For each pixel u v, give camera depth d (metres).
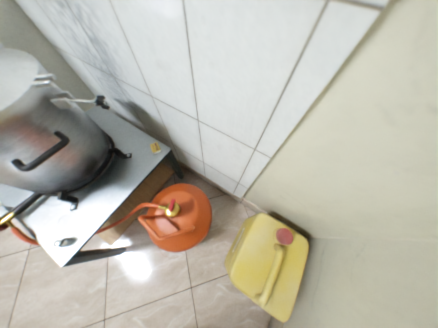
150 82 0.445
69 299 0.695
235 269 0.527
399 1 0.138
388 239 0.413
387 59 0.169
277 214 0.753
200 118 0.445
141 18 0.290
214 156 0.600
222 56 0.259
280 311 0.478
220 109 0.366
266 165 0.468
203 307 0.695
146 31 0.308
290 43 0.194
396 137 0.221
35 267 0.748
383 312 0.344
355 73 0.192
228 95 0.318
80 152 0.462
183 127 0.553
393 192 0.294
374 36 0.161
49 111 0.368
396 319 0.319
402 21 0.145
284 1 0.169
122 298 0.702
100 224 0.528
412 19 0.141
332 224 0.524
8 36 0.544
